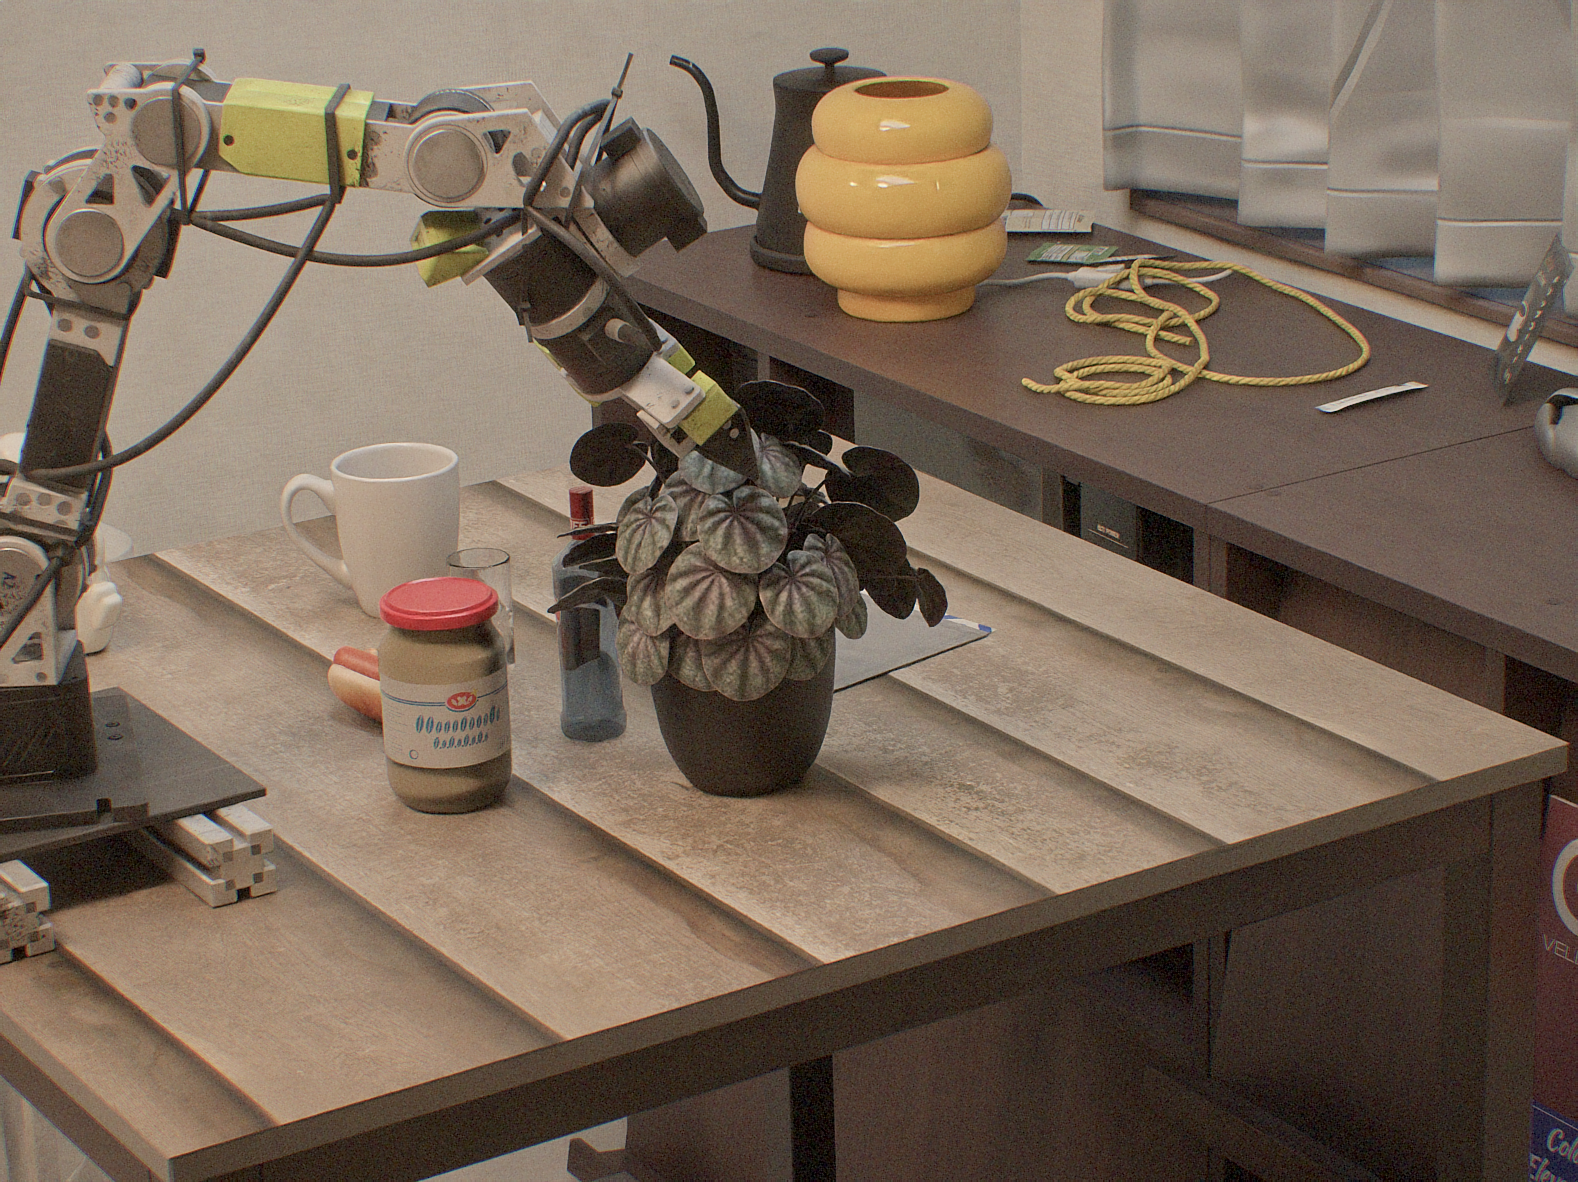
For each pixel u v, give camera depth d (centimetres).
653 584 230.9
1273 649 257.0
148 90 214.4
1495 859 240.7
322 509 351.9
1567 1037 264.6
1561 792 265.6
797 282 347.2
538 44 351.2
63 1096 209.5
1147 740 242.8
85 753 227.4
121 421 339.4
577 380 225.2
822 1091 321.7
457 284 353.2
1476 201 324.6
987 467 314.5
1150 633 260.6
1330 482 289.4
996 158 331.6
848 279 331.2
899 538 233.5
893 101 328.3
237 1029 208.5
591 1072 208.6
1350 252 337.7
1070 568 273.3
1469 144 323.3
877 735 245.0
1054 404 310.1
